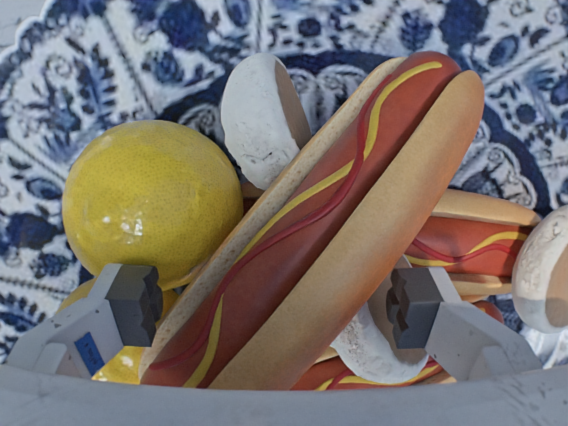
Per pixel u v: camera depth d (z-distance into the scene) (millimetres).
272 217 111
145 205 108
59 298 166
